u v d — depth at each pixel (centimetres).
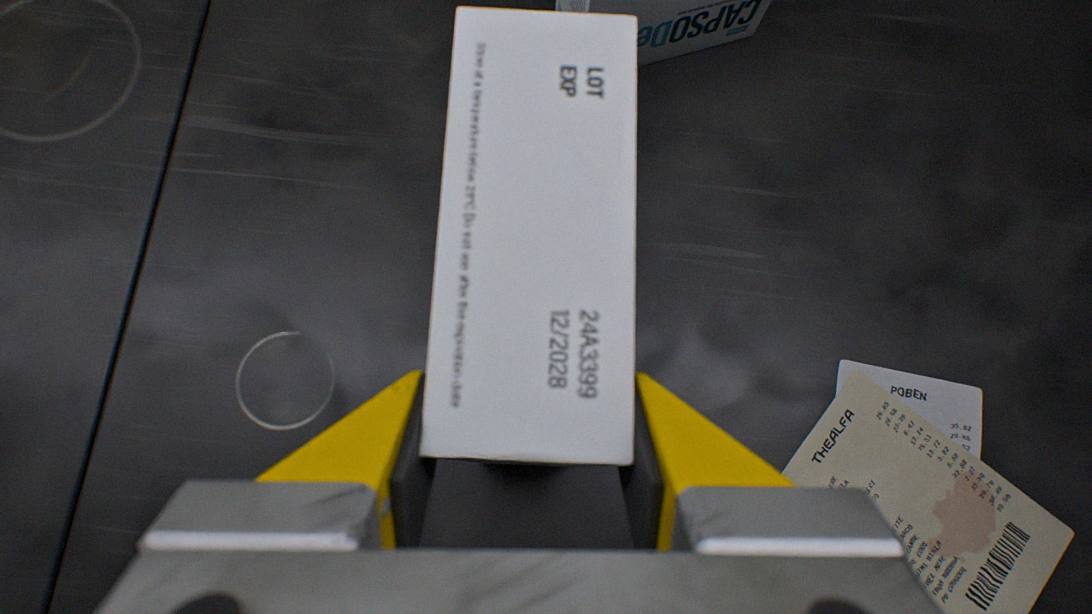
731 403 25.8
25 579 23.8
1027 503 25.1
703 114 28.8
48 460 24.7
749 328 26.6
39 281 26.3
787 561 6.1
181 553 6.0
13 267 26.4
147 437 25.0
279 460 24.9
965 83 29.4
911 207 28.0
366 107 28.5
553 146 11.7
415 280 26.7
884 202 28.0
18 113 28.0
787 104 29.0
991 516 25.0
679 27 27.2
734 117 28.8
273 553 6.0
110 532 24.2
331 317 26.3
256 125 28.2
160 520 7.3
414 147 28.1
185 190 27.4
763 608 5.6
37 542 24.1
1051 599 24.4
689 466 9.0
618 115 11.9
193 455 24.9
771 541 7.1
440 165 27.9
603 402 10.7
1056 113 29.2
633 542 10.6
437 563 6.0
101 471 24.7
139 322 26.0
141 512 24.4
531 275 11.2
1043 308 27.1
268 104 28.4
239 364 25.7
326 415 25.4
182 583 5.7
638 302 26.7
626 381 10.8
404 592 5.7
